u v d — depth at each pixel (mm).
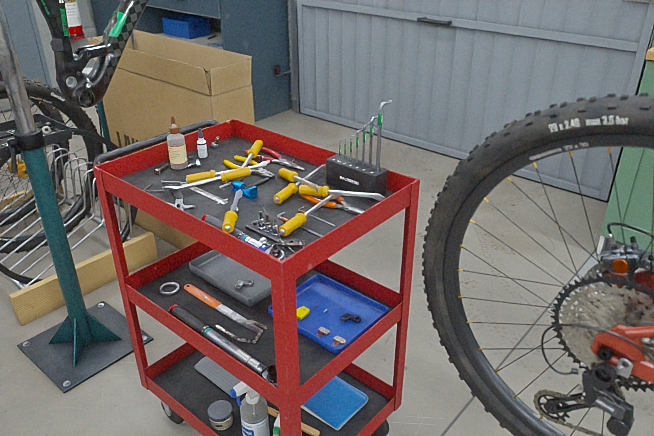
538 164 3130
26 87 2282
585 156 2943
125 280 1518
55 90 2381
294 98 4159
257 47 3845
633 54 2630
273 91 4093
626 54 2649
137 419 1742
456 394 1823
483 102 3217
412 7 3287
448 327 1133
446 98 3364
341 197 1281
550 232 2699
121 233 2457
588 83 2808
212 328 1408
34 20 4207
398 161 3433
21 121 1608
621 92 2724
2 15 1484
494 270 2427
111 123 2559
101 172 1332
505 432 1693
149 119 2329
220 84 2015
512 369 1918
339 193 1256
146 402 1801
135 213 2454
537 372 1905
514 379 1878
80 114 2480
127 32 1564
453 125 3401
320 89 4000
